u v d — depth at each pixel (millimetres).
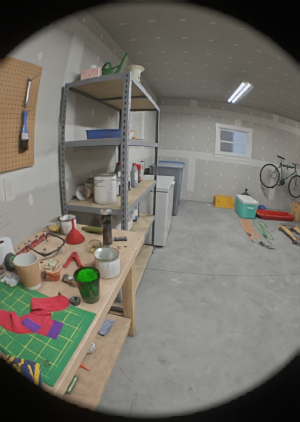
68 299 534
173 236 3070
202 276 2060
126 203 1178
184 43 1595
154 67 2486
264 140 4285
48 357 306
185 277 2053
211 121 4481
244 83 1948
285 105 2923
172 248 2697
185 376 879
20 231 894
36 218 1036
